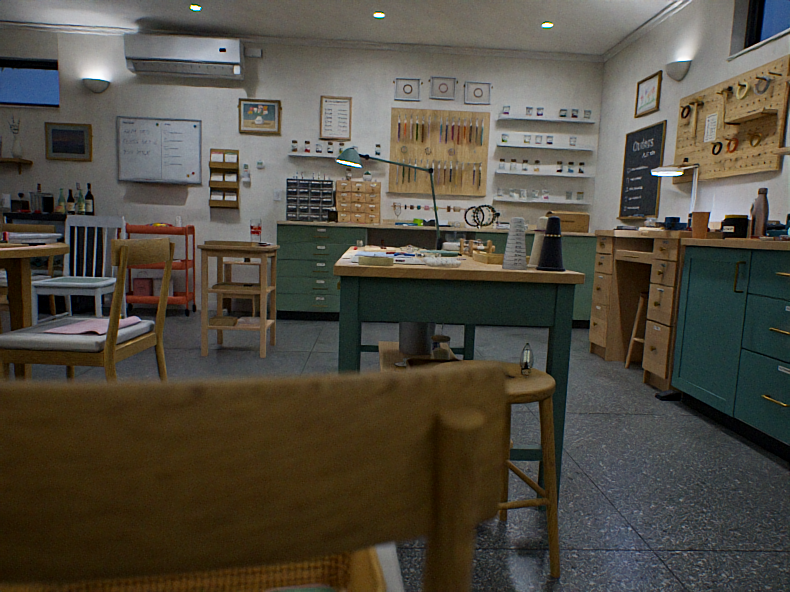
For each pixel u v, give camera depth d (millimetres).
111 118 5304
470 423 278
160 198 5417
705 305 2752
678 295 3083
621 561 1530
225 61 5080
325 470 269
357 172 5479
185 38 5039
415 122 5422
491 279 1672
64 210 5060
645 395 3152
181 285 5529
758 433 2446
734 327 2522
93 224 3914
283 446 261
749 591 1420
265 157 5418
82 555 247
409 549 1547
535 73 5447
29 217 4867
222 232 5485
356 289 1676
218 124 5359
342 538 277
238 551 262
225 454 254
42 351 1935
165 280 2285
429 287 1694
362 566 607
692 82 3945
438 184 5506
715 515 1806
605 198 5340
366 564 592
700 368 2776
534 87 5463
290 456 262
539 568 1483
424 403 285
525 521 1722
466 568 300
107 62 5242
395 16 4636
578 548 1585
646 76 4614
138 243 1972
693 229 2875
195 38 5043
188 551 255
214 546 258
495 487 313
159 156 5354
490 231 5093
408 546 1562
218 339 4030
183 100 5317
